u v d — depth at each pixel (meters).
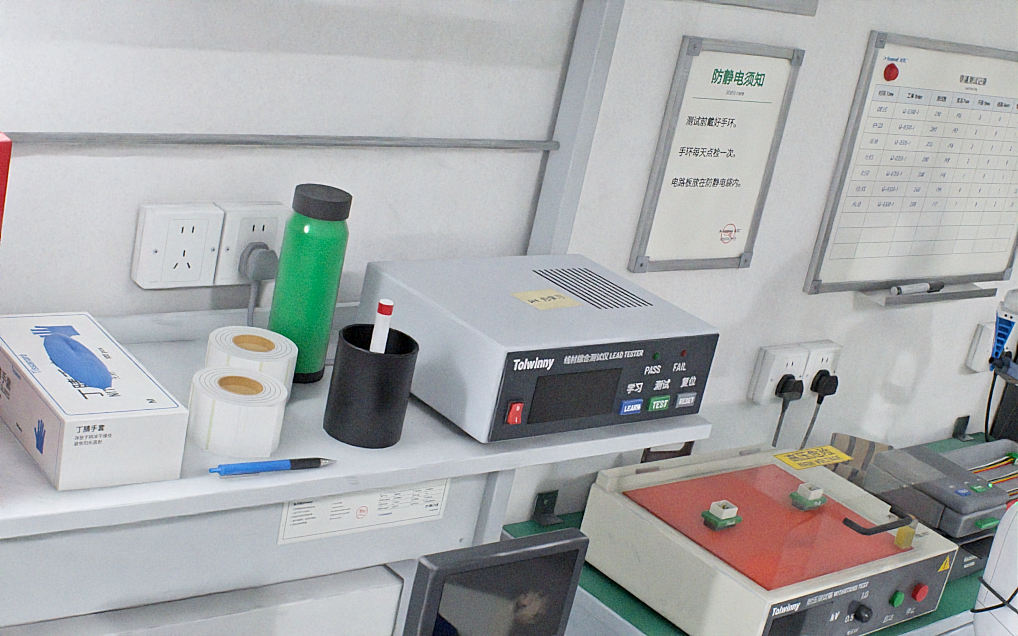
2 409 1.428
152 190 1.650
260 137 1.678
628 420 1.735
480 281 1.763
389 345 1.603
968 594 2.274
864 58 2.330
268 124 1.713
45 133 1.516
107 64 1.560
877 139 2.411
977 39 2.508
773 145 2.248
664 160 2.113
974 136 2.587
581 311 1.738
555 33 1.927
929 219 2.587
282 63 1.695
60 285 1.620
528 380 1.610
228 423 1.464
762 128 2.225
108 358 1.455
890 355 2.680
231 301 1.769
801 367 2.460
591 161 2.047
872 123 2.388
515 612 1.466
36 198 1.565
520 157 1.966
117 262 1.655
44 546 1.683
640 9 2.002
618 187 2.097
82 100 1.557
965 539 2.285
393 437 1.572
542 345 1.611
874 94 2.365
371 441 1.556
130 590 1.783
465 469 1.592
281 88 1.706
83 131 1.571
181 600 1.859
